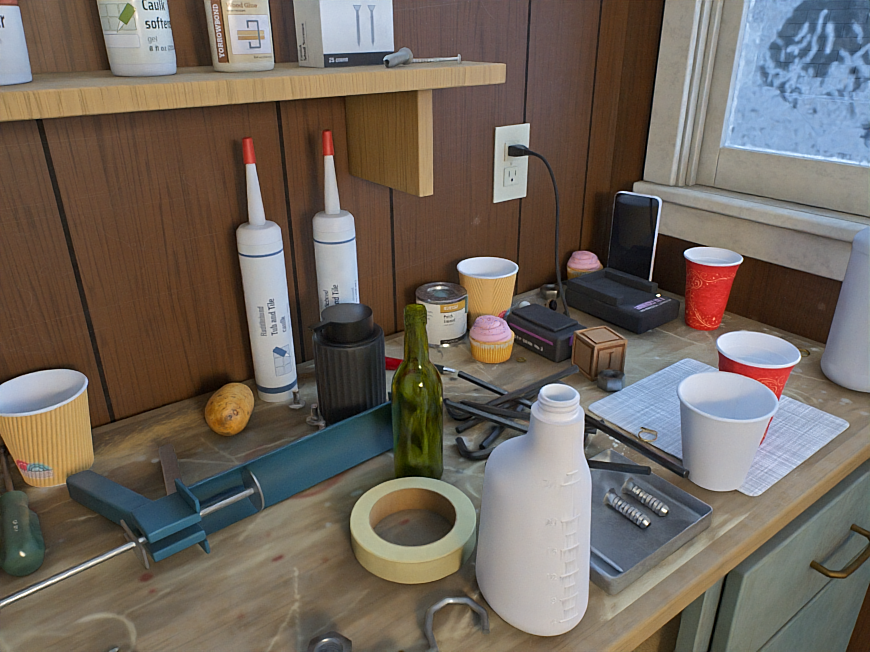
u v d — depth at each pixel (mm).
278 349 791
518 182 1061
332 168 766
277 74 600
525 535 465
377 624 515
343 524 618
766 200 1009
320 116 827
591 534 598
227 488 628
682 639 665
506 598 494
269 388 809
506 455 478
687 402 677
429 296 935
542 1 978
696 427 630
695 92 1043
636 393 825
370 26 695
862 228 873
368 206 913
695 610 641
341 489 664
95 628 515
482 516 506
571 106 1085
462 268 1002
